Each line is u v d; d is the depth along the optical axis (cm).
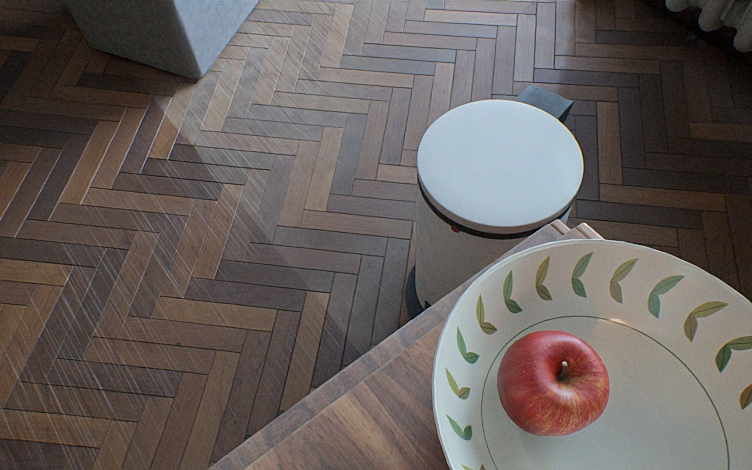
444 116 107.7
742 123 159.1
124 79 175.5
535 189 97.9
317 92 170.8
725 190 148.9
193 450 122.1
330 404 49.4
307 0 190.7
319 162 158.0
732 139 156.6
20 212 153.0
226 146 161.8
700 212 146.2
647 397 48.0
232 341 133.4
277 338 133.3
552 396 40.7
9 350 134.6
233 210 151.2
